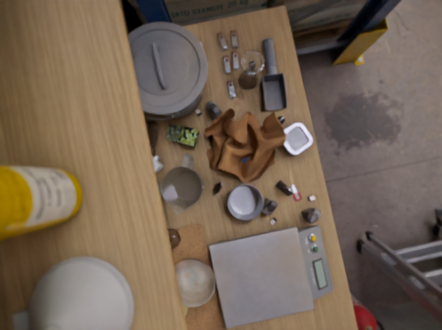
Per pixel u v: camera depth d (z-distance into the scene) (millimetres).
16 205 252
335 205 1817
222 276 856
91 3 378
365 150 1829
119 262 367
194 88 744
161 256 368
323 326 926
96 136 373
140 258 368
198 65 749
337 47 1845
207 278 901
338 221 1814
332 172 1824
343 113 1837
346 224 1813
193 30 957
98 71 375
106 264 365
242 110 948
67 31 377
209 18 1392
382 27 1488
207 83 951
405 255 1567
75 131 373
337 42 1694
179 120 947
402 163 1827
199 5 1251
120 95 374
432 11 1861
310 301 855
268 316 853
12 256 367
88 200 370
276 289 855
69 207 338
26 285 366
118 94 374
